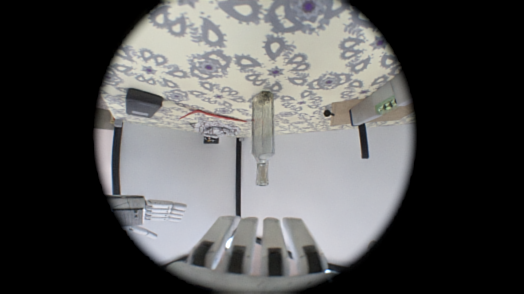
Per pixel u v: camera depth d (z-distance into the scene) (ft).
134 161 1.281
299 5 0.189
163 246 1.337
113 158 1.012
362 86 0.478
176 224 1.605
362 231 1.242
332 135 1.762
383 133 1.292
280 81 0.520
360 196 1.381
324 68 0.401
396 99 0.352
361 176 1.423
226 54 0.356
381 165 1.266
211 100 0.733
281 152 2.290
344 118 1.052
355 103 0.681
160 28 0.221
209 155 2.318
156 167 1.521
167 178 1.634
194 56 0.351
